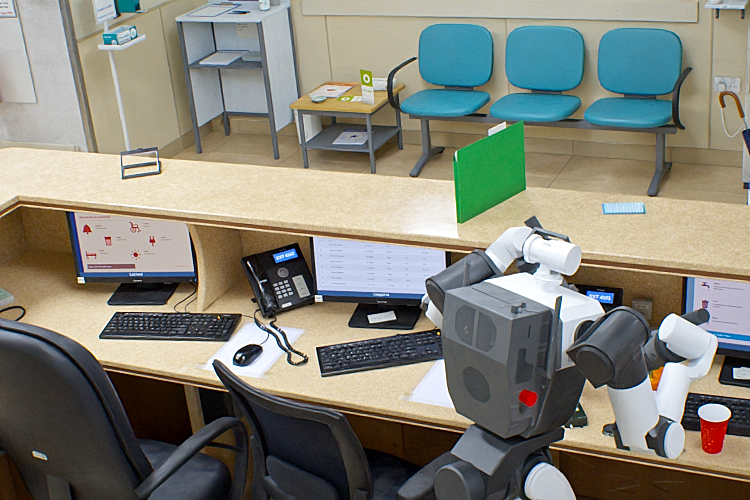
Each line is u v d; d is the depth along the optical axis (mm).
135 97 7299
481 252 2637
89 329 3809
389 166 7180
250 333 3679
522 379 2451
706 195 6314
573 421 3023
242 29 7624
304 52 7568
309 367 3449
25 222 4451
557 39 6660
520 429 2437
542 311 2350
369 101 6958
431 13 7051
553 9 6711
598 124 6307
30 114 7068
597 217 3272
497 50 6986
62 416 2976
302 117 7147
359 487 2960
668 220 3209
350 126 7488
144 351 3635
